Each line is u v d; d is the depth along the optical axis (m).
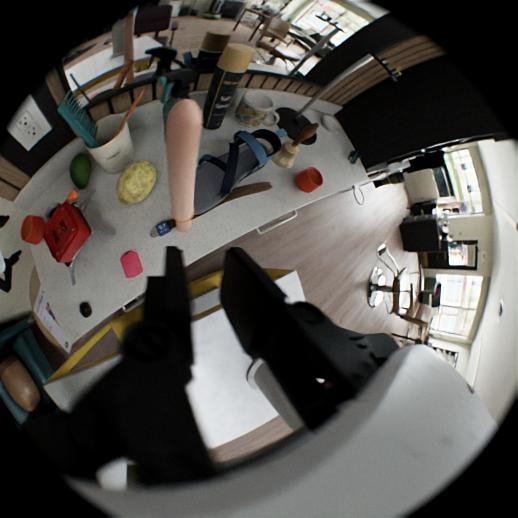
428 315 1.313
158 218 0.290
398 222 2.546
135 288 0.275
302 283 1.446
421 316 1.366
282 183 0.407
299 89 0.324
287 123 0.397
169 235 0.302
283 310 0.054
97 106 0.098
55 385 0.122
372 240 1.984
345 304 1.735
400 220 2.618
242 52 0.104
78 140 0.127
